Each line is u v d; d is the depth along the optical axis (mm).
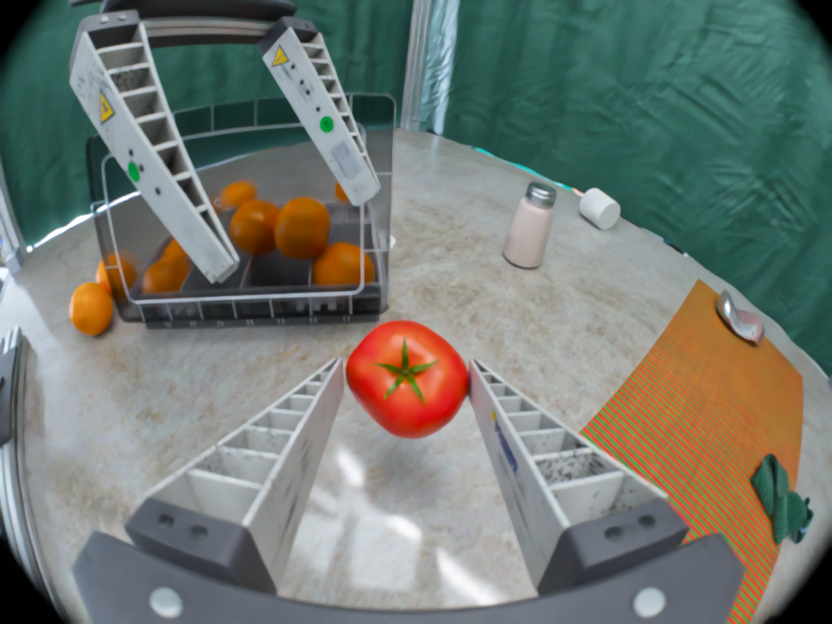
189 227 97
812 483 158
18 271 306
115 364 245
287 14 151
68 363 225
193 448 209
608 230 581
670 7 341
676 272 502
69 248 375
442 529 195
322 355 300
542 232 405
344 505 201
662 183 553
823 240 289
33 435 148
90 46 52
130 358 255
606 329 366
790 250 362
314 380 143
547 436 97
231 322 314
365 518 196
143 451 192
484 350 325
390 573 167
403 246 449
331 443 237
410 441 246
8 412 122
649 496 61
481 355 320
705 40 332
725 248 489
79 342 249
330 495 205
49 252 359
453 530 194
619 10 434
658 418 270
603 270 466
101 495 148
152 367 255
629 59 481
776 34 188
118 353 255
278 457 81
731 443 238
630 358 333
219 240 101
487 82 753
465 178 671
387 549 180
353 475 219
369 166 181
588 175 687
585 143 657
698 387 301
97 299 247
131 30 69
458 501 212
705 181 484
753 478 191
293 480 84
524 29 597
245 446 92
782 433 234
